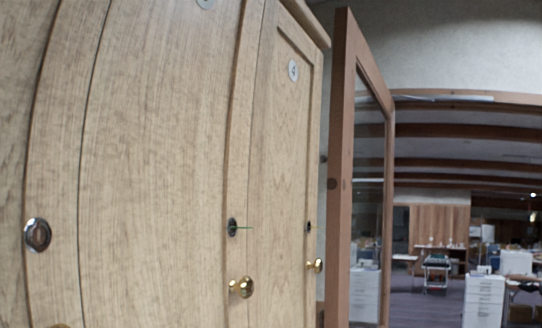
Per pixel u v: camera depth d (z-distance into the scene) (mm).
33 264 200
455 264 10378
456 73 1640
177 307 397
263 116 544
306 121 738
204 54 383
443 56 1642
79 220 244
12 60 146
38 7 148
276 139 614
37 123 183
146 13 262
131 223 316
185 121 376
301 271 778
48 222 211
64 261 231
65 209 227
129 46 256
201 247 438
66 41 185
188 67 360
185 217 401
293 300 744
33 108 177
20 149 178
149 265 347
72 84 207
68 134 217
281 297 686
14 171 176
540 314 5346
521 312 5419
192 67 367
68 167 224
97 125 246
